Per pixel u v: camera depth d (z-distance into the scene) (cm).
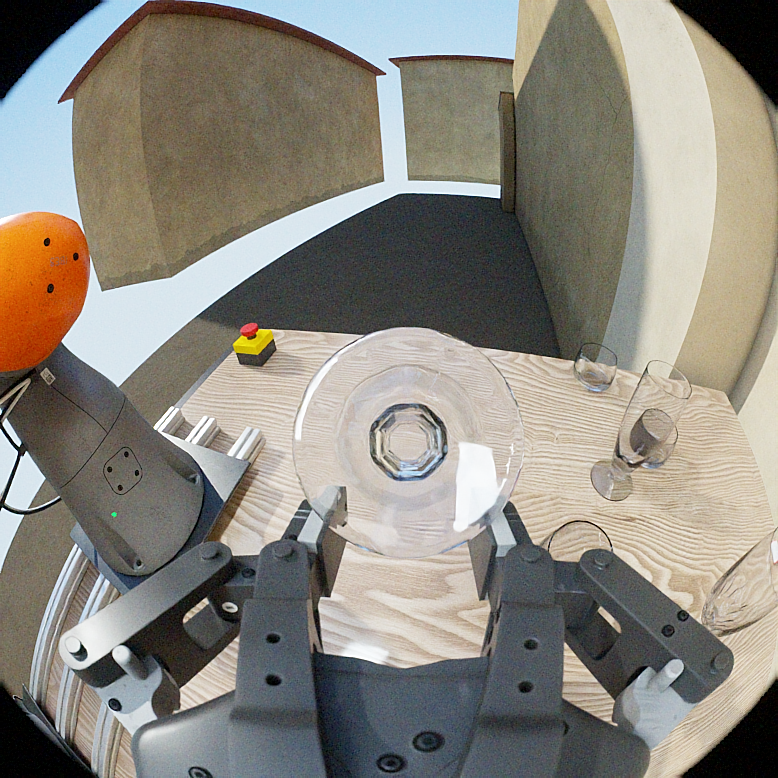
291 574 6.3
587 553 6.3
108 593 27.0
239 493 44.8
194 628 5.8
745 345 44.7
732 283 39.0
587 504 38.9
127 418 30.0
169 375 202.9
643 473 40.6
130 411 31.4
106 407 26.7
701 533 29.2
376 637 29.1
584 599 5.6
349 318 237.8
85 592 27.2
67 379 23.9
